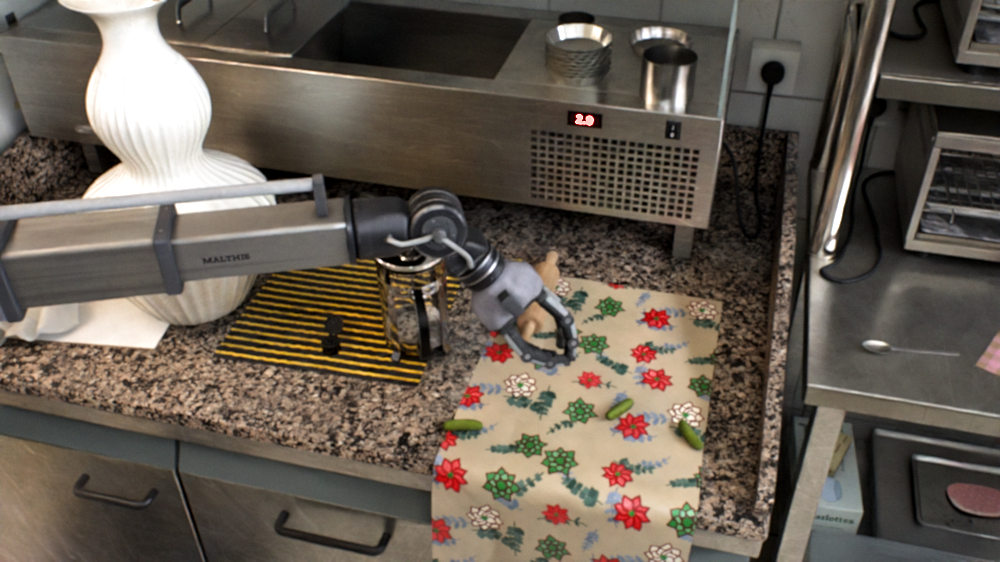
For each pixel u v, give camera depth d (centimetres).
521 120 141.4
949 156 154.3
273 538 144.8
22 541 165.4
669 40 154.5
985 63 127.1
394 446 125.6
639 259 158.9
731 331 144.1
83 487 149.7
